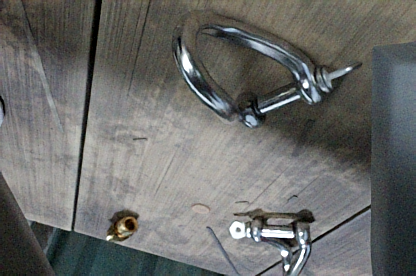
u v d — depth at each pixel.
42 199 0.306
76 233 1.734
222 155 0.216
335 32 0.141
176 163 0.231
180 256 0.354
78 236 1.730
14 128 0.231
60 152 0.243
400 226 0.066
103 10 0.152
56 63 0.180
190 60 0.119
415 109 0.054
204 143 0.210
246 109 0.161
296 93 0.152
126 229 0.291
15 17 0.162
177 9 0.146
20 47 0.176
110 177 0.259
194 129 0.202
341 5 0.133
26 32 0.167
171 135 0.209
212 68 0.166
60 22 0.160
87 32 0.162
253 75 0.165
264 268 0.341
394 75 0.057
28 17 0.161
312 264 0.314
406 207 0.062
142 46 0.163
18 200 0.316
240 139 0.201
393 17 0.133
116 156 0.236
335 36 0.143
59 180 0.274
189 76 0.120
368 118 0.173
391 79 0.058
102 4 0.150
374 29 0.138
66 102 0.202
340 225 0.257
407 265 0.067
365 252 0.279
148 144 0.220
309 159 0.205
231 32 0.140
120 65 0.174
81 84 0.189
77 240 1.719
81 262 1.684
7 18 0.163
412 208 0.061
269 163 0.214
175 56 0.121
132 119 0.204
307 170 0.213
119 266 1.727
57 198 0.299
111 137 0.221
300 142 0.194
